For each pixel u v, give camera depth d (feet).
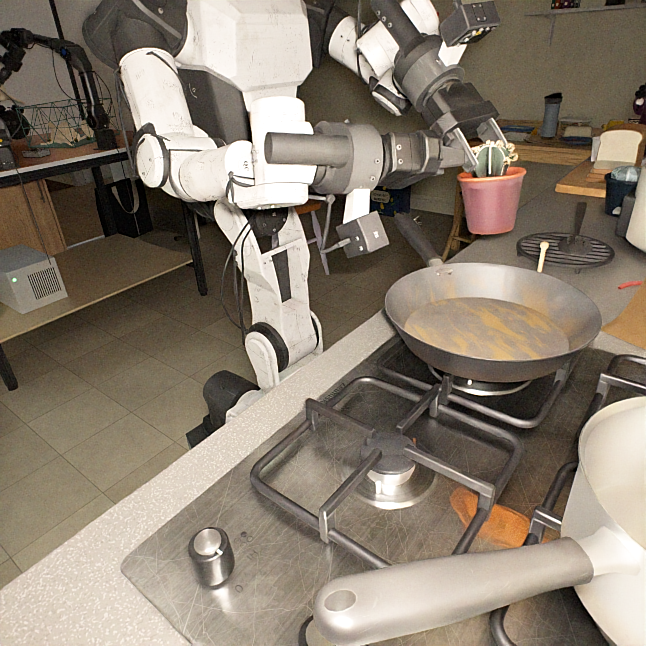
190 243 9.194
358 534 1.435
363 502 1.534
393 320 1.921
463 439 1.755
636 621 0.947
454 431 1.792
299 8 3.099
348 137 1.927
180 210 12.475
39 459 5.955
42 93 9.189
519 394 1.960
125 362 7.746
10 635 1.248
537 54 10.653
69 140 7.901
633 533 1.227
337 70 13.841
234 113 3.083
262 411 1.972
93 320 9.025
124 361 7.772
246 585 1.314
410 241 2.608
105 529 1.514
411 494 1.539
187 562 1.381
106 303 9.620
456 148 2.196
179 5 2.682
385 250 11.394
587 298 2.016
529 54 10.747
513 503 1.505
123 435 6.263
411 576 0.798
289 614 1.242
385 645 1.168
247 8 2.817
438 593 0.779
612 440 1.266
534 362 1.663
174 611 1.262
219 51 2.819
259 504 1.545
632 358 2.062
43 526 5.100
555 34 10.300
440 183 13.324
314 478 1.628
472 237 10.891
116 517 1.552
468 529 1.373
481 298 2.363
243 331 4.033
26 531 5.055
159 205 13.046
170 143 2.395
